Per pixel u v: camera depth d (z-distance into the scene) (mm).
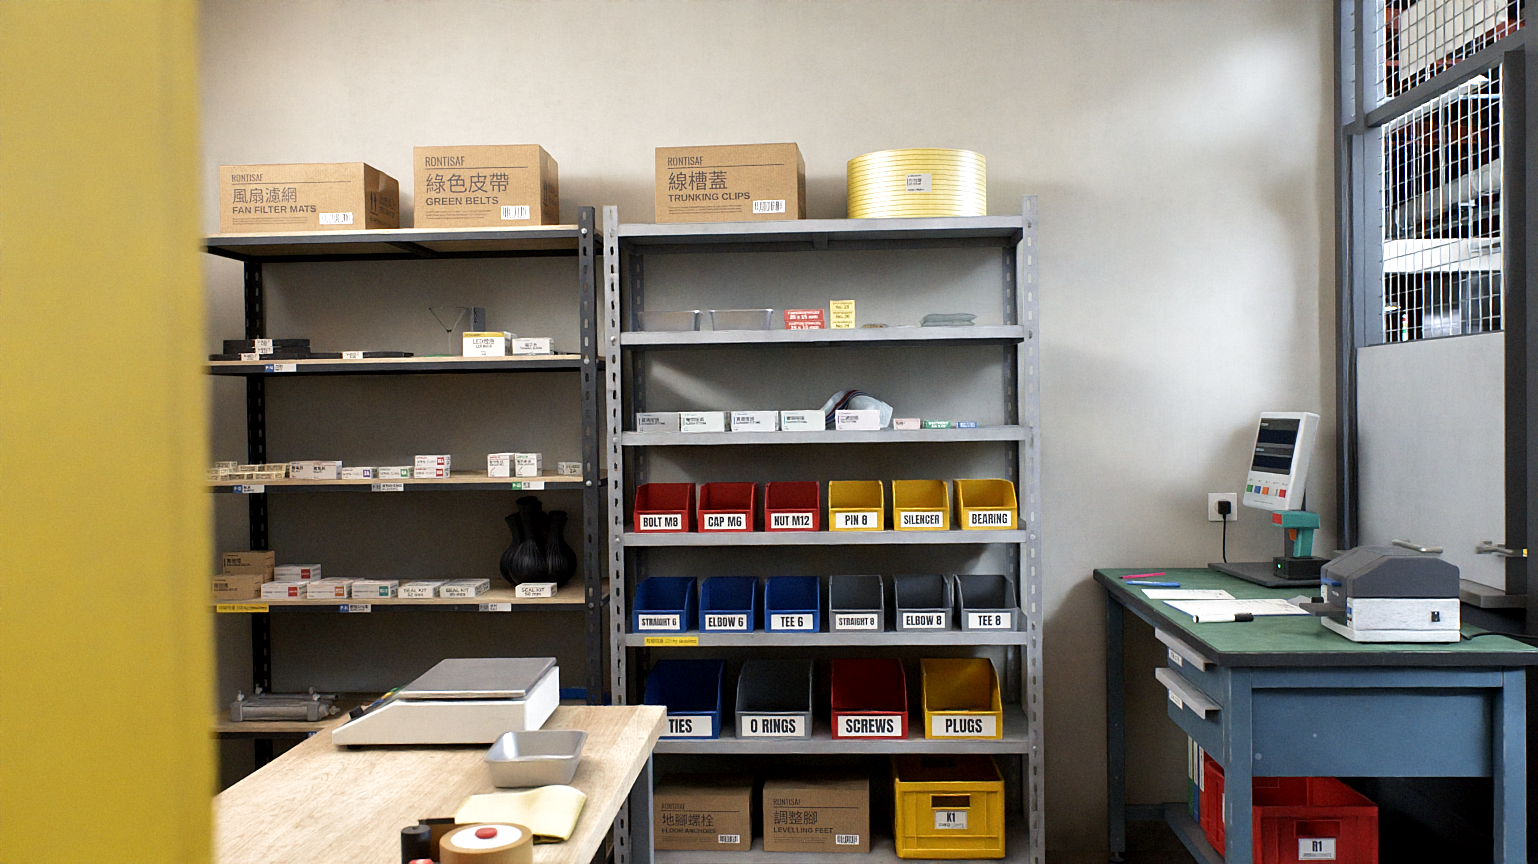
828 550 3962
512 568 3714
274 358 3622
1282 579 3421
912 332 3477
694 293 3969
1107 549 3913
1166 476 3898
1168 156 3879
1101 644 3920
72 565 223
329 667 4059
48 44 218
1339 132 3803
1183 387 3890
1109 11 3880
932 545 3943
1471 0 3072
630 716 2350
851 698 3876
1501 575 2851
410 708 2128
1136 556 3908
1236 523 3889
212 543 4072
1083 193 3895
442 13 3996
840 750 3512
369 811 1815
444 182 3596
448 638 4035
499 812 1757
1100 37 3883
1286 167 3860
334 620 4055
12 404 207
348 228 3611
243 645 4073
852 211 3620
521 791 1899
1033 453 3462
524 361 3540
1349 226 3638
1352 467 3652
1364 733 2635
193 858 266
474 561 4026
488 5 3987
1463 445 3017
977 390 3926
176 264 263
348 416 4039
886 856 3568
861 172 3571
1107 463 3908
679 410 3979
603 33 3969
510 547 3777
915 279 3929
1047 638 3929
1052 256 3904
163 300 254
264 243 3575
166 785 252
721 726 3682
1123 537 3910
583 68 3974
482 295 4007
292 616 4062
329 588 3623
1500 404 2845
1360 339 3643
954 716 3514
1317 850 3100
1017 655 3921
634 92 3967
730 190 3544
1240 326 3877
